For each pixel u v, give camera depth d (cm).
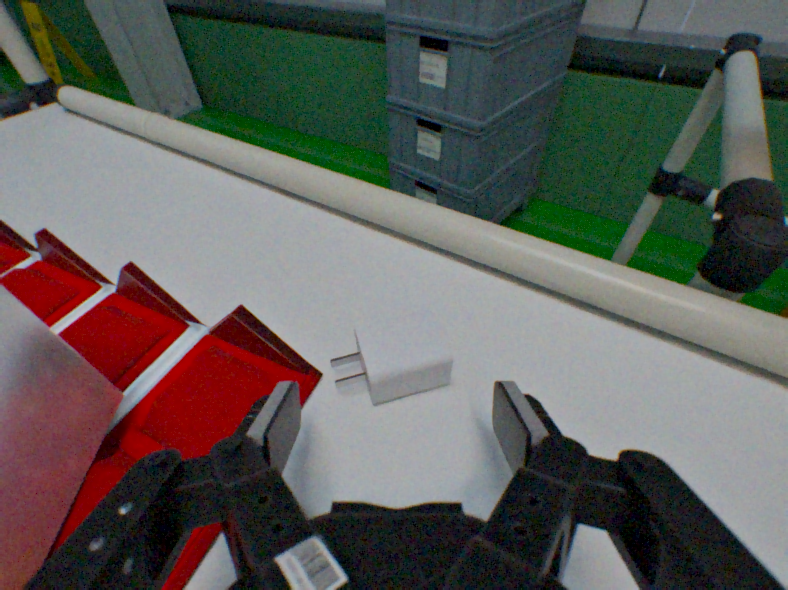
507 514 7.7
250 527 7.5
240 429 12.4
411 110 129.9
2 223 27.6
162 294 22.2
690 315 19.7
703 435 17.8
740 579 6.8
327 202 30.2
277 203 32.5
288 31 219.1
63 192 35.1
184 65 281.3
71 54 349.5
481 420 18.7
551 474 9.5
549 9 111.1
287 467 17.5
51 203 33.9
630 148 160.8
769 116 131.6
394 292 24.9
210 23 248.2
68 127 45.4
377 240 28.6
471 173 127.7
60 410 14.4
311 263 27.1
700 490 16.2
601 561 14.7
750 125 30.9
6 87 355.2
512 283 25.0
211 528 15.5
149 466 9.9
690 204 161.5
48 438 13.9
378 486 16.8
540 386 19.9
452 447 17.9
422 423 18.7
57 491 14.1
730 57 44.5
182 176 36.3
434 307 23.8
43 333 13.9
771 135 134.3
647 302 20.5
